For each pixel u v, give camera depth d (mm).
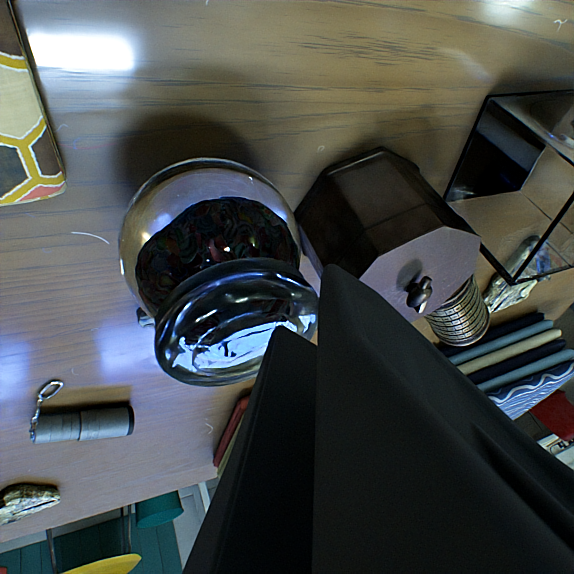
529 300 497
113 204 191
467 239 204
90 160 171
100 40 141
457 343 368
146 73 155
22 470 341
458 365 476
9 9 118
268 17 157
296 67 176
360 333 52
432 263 208
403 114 216
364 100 201
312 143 208
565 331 3747
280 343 81
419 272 210
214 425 417
